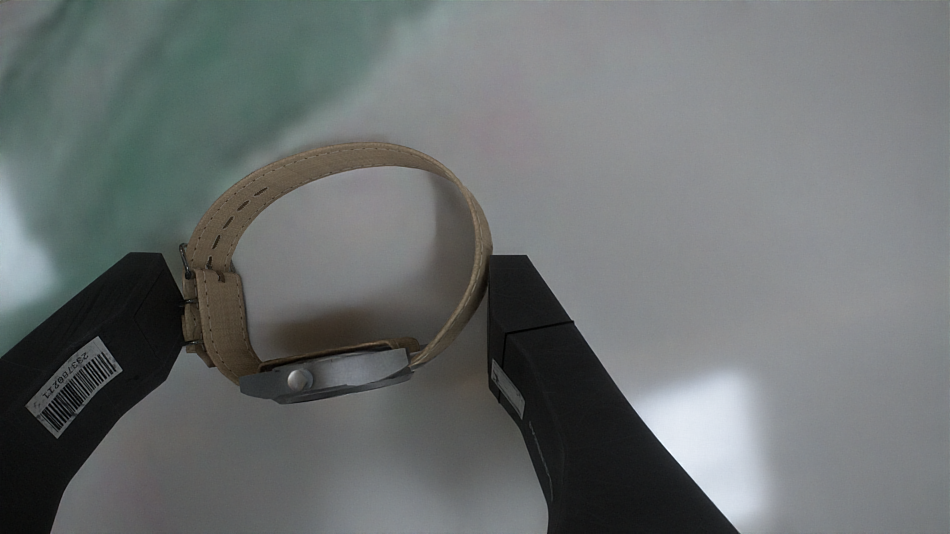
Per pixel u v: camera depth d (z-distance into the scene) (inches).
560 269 5.75
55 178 6.09
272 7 6.08
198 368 5.87
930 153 5.63
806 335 5.59
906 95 5.68
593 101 5.84
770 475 5.52
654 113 5.81
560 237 5.77
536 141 5.85
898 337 5.54
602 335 5.69
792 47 5.78
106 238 6.01
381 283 5.83
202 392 5.85
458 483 5.67
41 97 6.17
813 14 5.79
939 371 5.49
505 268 4.76
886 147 5.66
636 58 5.85
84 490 5.85
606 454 3.39
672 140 5.78
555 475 3.73
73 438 4.13
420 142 5.90
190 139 6.03
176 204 5.99
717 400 5.60
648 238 5.73
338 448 5.75
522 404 4.34
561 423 3.57
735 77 5.79
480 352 5.74
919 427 5.46
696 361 5.63
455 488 5.67
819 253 5.63
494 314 4.34
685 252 5.70
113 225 6.02
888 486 5.44
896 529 5.41
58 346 4.00
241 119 6.02
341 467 5.73
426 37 5.97
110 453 5.86
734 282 5.66
